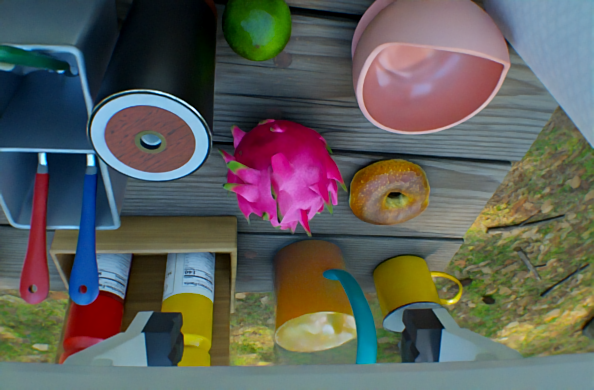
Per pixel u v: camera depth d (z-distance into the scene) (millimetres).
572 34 256
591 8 245
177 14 285
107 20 315
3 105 326
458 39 299
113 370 107
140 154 252
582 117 261
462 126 469
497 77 358
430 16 304
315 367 110
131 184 480
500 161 525
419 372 107
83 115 337
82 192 389
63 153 417
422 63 397
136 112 231
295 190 384
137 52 248
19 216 360
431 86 408
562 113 1472
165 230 507
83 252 354
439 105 406
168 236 502
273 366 110
